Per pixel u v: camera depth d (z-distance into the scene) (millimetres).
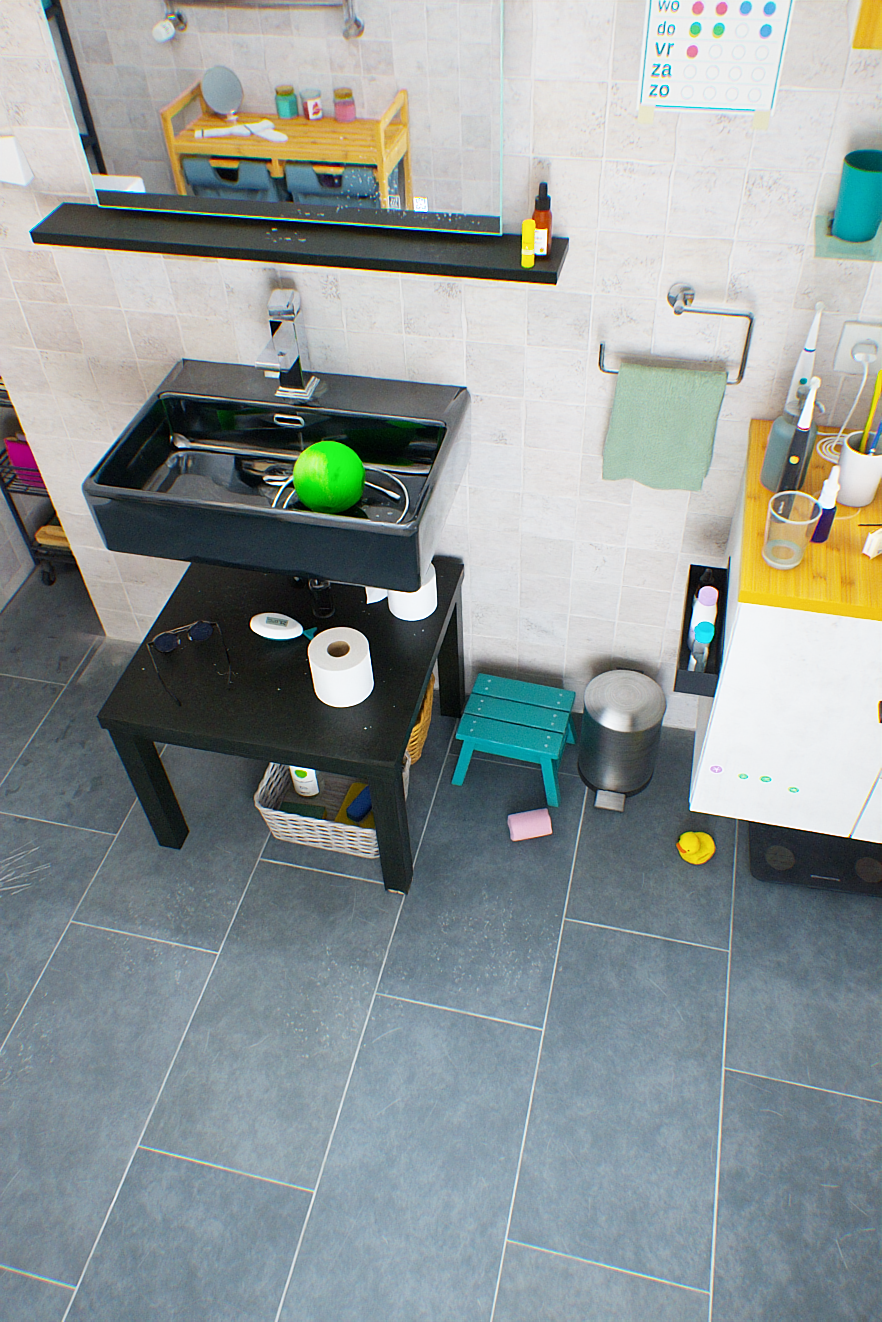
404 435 1788
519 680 2374
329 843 2170
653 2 1326
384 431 1793
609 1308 1573
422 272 1554
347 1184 1709
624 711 2071
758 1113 1764
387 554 1604
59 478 2247
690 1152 1724
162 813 2072
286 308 1679
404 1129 1766
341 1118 1783
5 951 2028
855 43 1168
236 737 1805
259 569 1704
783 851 2095
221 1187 1713
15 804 2277
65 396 2068
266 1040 1884
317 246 1593
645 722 2063
